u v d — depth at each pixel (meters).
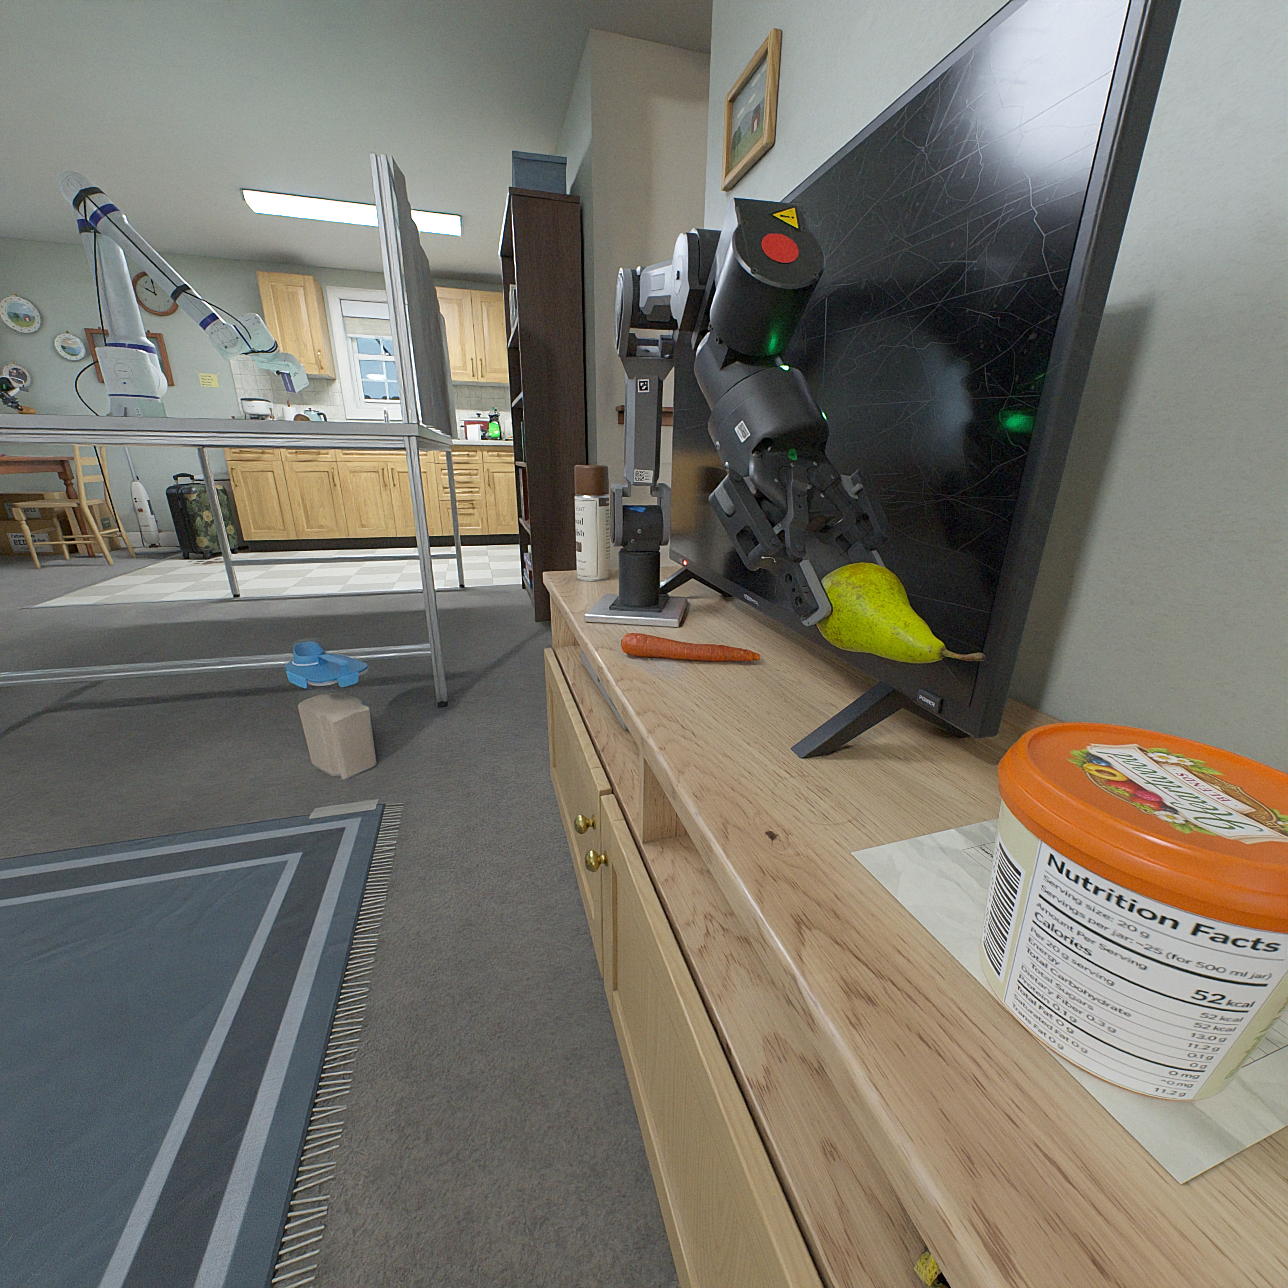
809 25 0.842
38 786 1.406
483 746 1.625
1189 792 0.218
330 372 4.712
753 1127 0.356
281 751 1.584
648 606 0.853
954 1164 0.197
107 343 2.287
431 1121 0.711
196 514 4.221
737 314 0.353
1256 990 0.189
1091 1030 0.219
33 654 2.307
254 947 0.950
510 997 0.875
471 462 4.890
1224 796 0.216
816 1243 0.300
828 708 0.555
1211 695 0.442
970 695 0.385
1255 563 0.411
